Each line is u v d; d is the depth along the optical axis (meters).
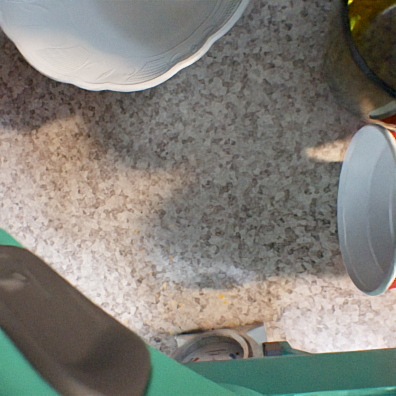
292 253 0.216
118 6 0.218
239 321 0.227
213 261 0.227
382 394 0.119
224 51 0.214
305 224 0.213
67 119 0.240
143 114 0.228
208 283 0.229
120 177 0.235
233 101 0.215
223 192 0.222
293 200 0.213
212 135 0.220
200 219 0.227
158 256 0.235
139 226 0.236
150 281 0.238
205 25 0.189
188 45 0.189
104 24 0.219
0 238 0.058
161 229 0.233
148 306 0.240
